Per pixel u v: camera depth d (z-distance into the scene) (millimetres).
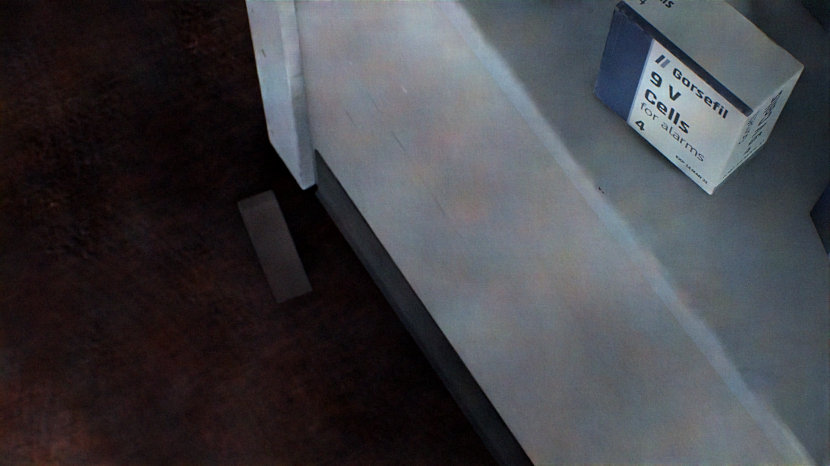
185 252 1598
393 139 1248
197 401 1529
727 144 517
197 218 1615
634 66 530
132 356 1547
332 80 1329
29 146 1645
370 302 1581
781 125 566
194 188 1630
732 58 505
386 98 1201
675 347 911
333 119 1404
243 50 1705
